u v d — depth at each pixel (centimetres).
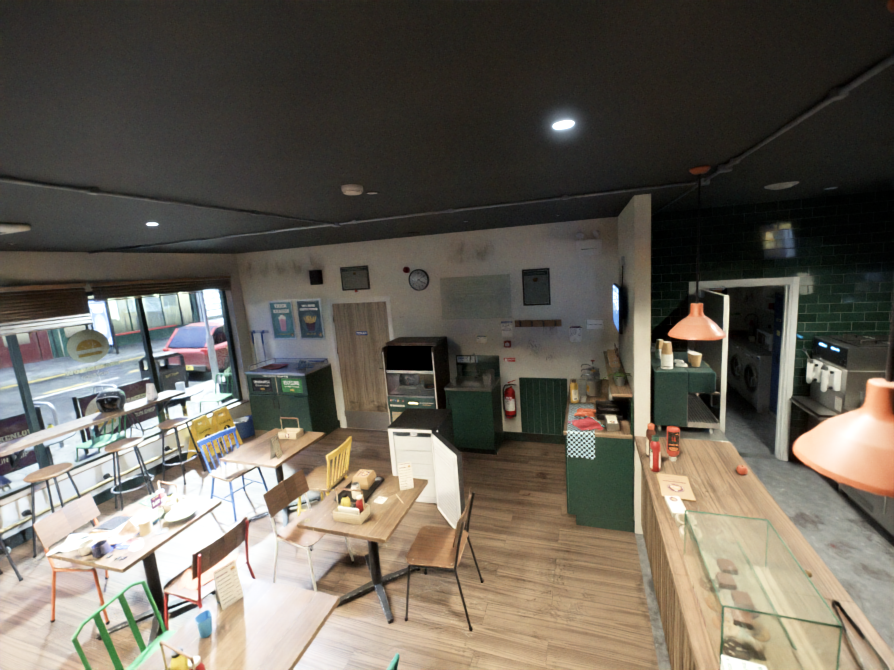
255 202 222.8
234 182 174.7
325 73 85.9
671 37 81.0
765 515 217.4
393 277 543.6
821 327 404.5
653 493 244.3
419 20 69.8
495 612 269.9
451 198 253.5
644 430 320.7
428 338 521.0
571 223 461.2
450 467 342.6
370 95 98.1
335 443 558.1
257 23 67.6
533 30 75.2
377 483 308.2
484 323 514.6
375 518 265.0
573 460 343.8
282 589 209.9
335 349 591.8
